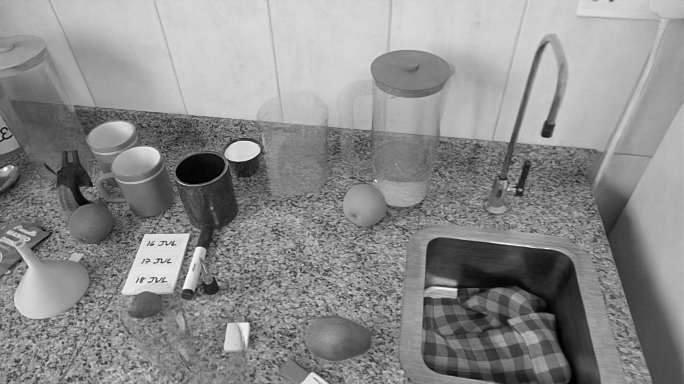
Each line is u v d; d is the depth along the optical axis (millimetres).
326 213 814
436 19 744
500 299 787
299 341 640
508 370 729
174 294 699
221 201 760
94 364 622
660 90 761
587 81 771
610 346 625
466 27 744
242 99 911
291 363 605
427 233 775
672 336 697
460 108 845
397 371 607
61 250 764
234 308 680
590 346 635
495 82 800
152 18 825
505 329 734
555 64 761
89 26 857
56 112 991
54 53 911
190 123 950
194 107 944
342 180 875
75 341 646
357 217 754
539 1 700
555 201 826
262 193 854
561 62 509
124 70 911
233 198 789
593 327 646
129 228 797
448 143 879
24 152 953
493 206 802
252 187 866
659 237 760
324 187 862
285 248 759
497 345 734
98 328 660
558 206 817
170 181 825
